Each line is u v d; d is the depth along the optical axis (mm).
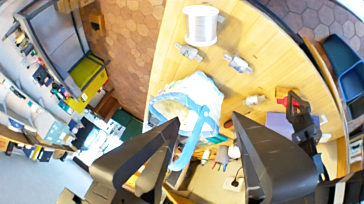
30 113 1128
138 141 74
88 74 1832
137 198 57
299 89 207
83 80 1767
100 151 5025
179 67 340
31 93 1067
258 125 62
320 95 176
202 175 1113
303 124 124
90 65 1904
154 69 392
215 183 855
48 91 1417
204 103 268
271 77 231
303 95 210
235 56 223
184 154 200
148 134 83
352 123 545
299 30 545
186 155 201
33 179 838
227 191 680
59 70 1169
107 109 3293
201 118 243
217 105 299
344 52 253
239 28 188
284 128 261
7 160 547
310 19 422
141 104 2945
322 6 277
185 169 1172
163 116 400
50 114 1400
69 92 1307
